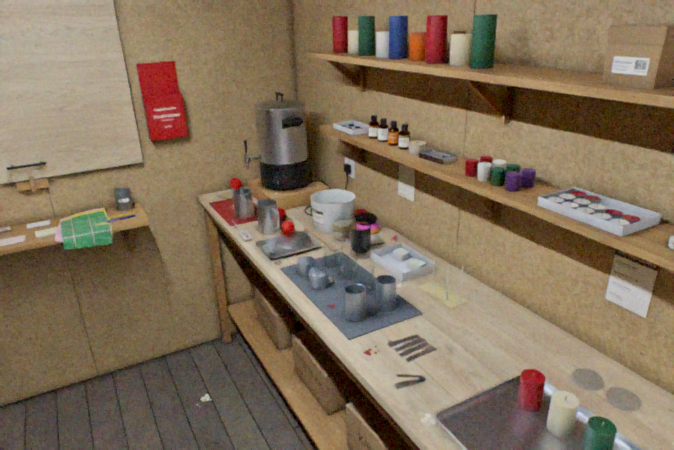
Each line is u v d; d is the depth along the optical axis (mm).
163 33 2275
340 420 2058
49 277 2400
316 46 2371
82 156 2261
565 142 1299
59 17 2050
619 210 1137
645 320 1211
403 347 1381
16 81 2053
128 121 2303
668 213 1109
